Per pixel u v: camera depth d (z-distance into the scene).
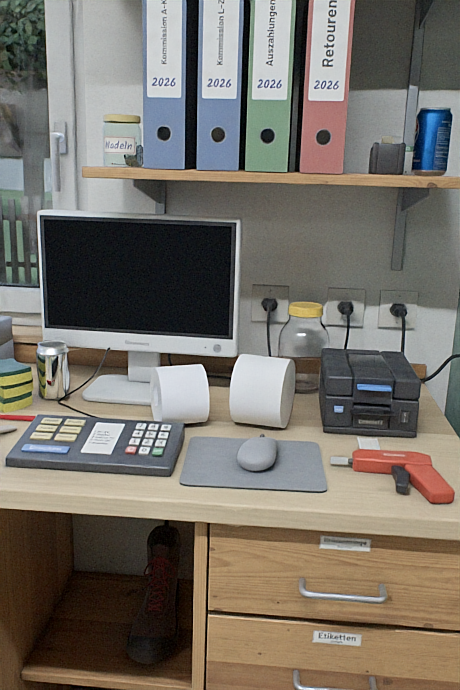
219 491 1.010
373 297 1.533
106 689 1.800
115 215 1.328
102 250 1.347
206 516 0.981
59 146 1.497
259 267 1.539
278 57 1.128
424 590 1.002
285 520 0.971
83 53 1.502
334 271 1.526
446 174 1.449
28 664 1.445
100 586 1.717
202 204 1.512
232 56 1.135
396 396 1.207
